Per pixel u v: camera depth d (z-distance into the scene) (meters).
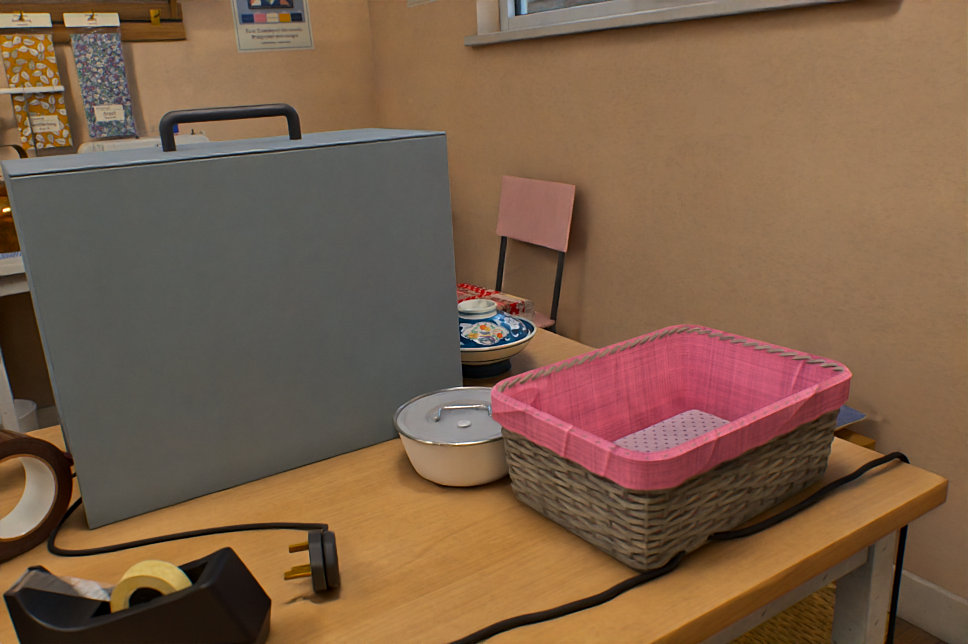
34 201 0.713
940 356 1.534
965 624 1.587
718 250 1.942
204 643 0.587
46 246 0.726
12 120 2.643
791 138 1.709
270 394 0.871
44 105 2.633
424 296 0.944
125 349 0.781
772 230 1.799
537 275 2.602
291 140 0.910
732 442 0.674
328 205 0.857
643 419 0.918
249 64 3.009
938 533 1.613
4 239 2.321
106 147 2.411
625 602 0.647
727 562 0.691
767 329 1.867
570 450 0.690
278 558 0.736
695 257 2.009
